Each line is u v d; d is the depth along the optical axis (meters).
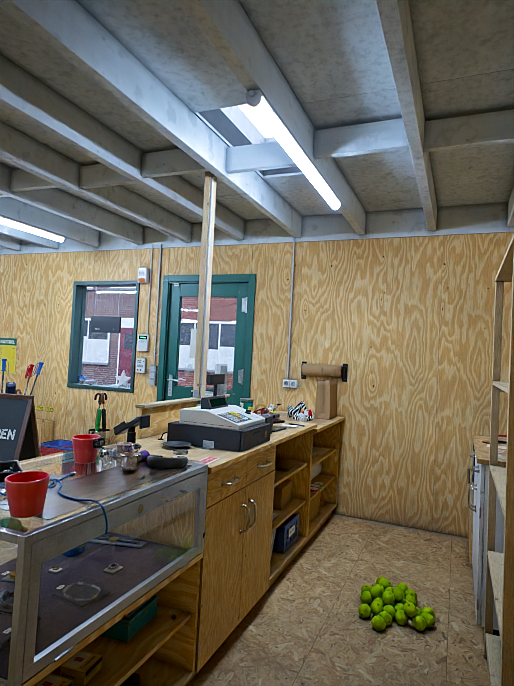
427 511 3.990
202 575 1.968
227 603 2.197
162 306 5.047
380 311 4.208
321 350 4.391
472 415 3.895
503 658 1.507
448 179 3.446
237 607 2.301
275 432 2.958
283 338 4.535
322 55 2.113
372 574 3.117
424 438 4.024
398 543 3.671
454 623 2.587
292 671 2.124
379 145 2.614
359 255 4.300
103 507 1.376
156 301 5.093
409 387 4.087
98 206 4.536
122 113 2.722
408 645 2.364
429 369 4.034
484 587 2.427
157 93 2.355
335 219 4.392
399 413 4.108
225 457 2.176
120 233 4.833
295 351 4.485
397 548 3.572
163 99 2.403
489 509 2.313
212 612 2.062
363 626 2.508
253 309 4.653
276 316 4.572
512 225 3.805
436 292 4.041
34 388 5.679
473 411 3.893
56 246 5.603
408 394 4.088
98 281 5.381
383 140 2.607
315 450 4.125
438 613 2.680
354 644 2.347
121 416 5.194
